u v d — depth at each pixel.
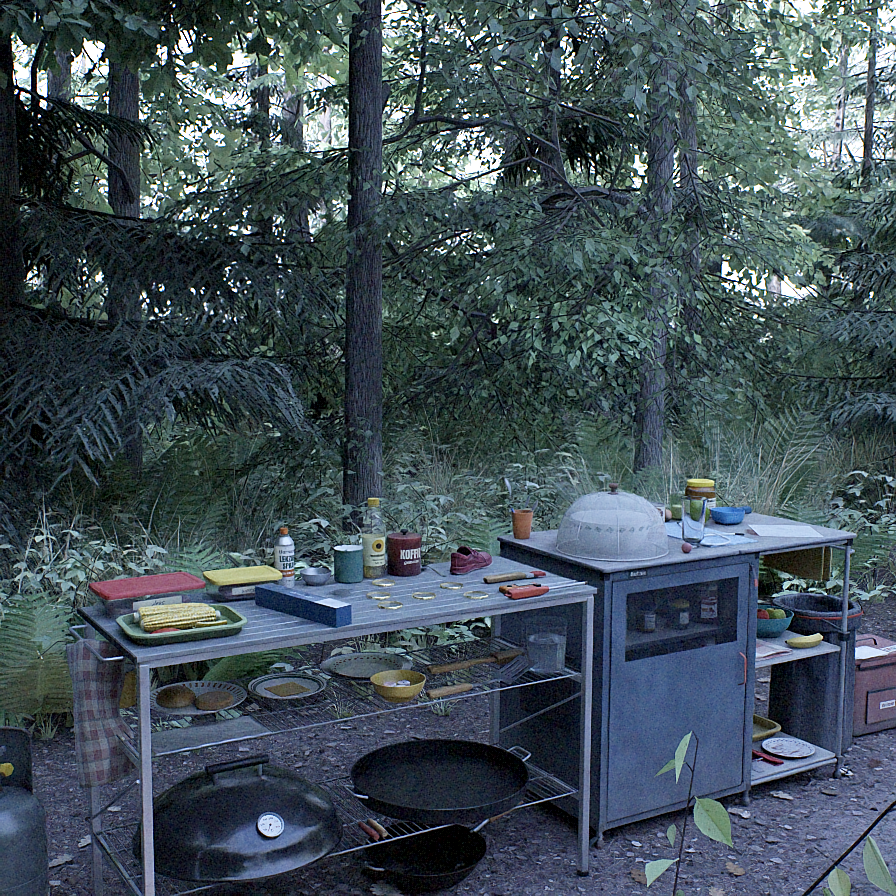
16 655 4.403
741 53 5.875
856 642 4.446
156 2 5.685
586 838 3.207
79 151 8.485
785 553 4.074
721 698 3.568
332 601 2.779
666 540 3.471
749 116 14.933
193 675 4.890
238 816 2.748
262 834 2.713
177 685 2.931
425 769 3.338
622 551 3.367
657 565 3.370
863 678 4.246
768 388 12.150
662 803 3.488
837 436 10.116
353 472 6.311
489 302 6.462
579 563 3.366
